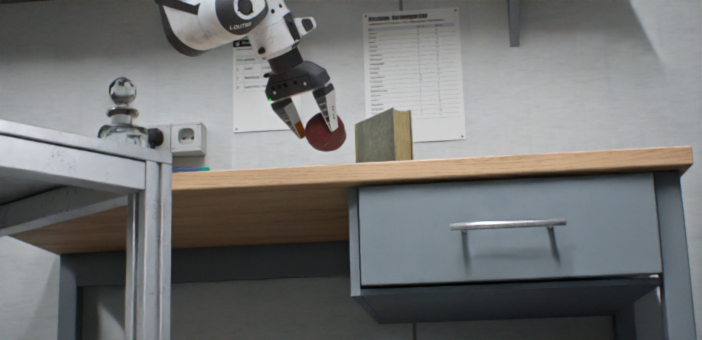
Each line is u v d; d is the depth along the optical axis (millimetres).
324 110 1858
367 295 1593
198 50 1816
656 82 2196
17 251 2262
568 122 2197
